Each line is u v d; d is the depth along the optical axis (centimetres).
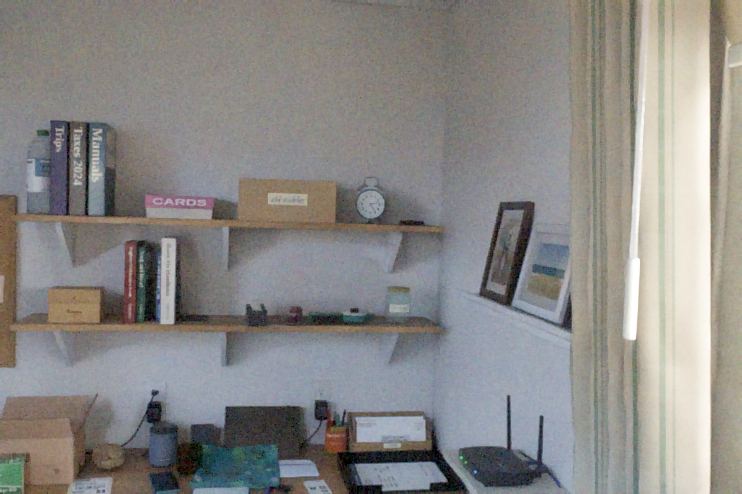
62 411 228.8
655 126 92.7
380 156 251.8
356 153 250.3
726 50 101.3
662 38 91.7
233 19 241.1
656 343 94.0
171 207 222.5
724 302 101.9
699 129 91.0
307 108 246.7
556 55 163.6
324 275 251.0
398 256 254.9
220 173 243.3
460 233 232.5
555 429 159.5
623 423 105.3
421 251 256.1
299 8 244.3
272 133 245.3
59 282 237.0
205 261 244.2
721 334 102.3
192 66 239.8
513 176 188.0
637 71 93.1
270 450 236.8
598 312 109.2
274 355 249.8
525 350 177.3
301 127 246.8
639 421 100.1
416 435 247.6
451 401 237.9
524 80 182.1
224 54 241.2
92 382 240.6
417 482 218.5
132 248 221.1
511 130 190.2
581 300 114.0
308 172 248.1
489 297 184.9
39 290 236.2
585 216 113.4
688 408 92.5
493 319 200.3
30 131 232.9
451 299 240.7
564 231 153.0
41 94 232.8
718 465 102.3
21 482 198.3
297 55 245.1
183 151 240.9
